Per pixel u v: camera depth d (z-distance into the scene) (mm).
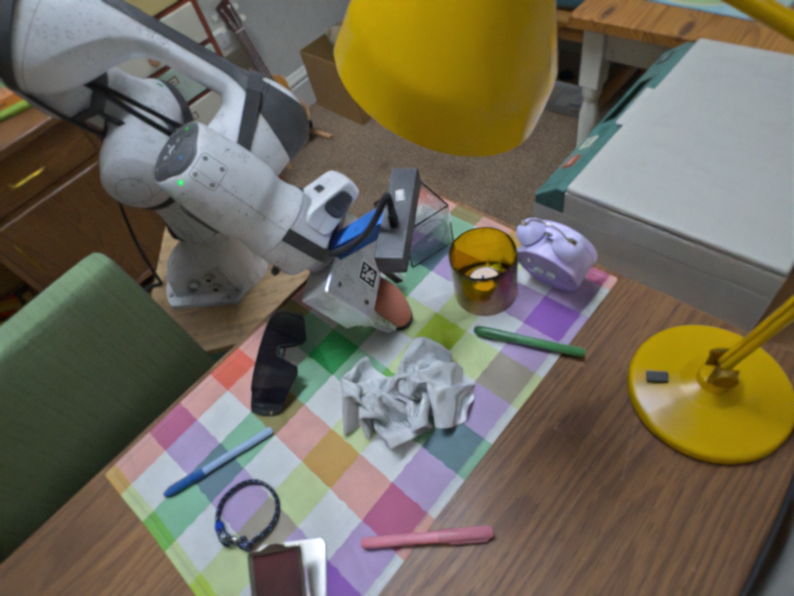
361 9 273
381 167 2041
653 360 571
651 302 635
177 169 481
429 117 272
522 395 596
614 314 635
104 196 1489
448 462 567
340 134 2226
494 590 489
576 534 503
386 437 566
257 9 2024
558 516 515
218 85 563
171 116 814
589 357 608
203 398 681
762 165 680
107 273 619
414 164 2012
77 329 613
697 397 531
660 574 471
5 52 483
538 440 563
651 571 473
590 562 487
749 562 463
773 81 769
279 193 534
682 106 777
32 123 1290
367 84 278
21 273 1418
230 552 557
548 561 494
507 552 506
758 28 940
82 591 565
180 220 886
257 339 721
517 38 256
